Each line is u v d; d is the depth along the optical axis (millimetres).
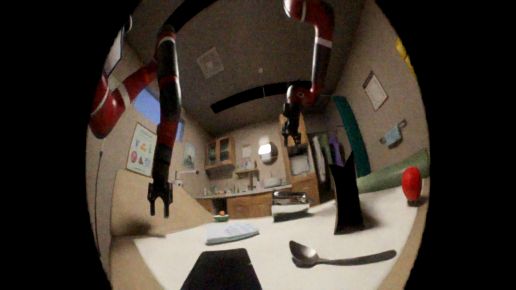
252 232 277
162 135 230
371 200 171
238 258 133
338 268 66
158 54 116
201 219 501
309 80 1426
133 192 193
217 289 64
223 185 2340
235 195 1632
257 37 836
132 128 461
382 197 126
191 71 1005
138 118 542
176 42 522
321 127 2171
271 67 1263
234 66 1179
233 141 2390
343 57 794
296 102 451
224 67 1153
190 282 62
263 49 996
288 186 1502
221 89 1497
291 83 1484
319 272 78
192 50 743
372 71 386
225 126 2453
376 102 515
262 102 1942
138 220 139
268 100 1905
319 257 102
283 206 401
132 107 402
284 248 173
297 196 397
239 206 1602
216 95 1581
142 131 640
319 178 1627
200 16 412
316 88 386
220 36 733
